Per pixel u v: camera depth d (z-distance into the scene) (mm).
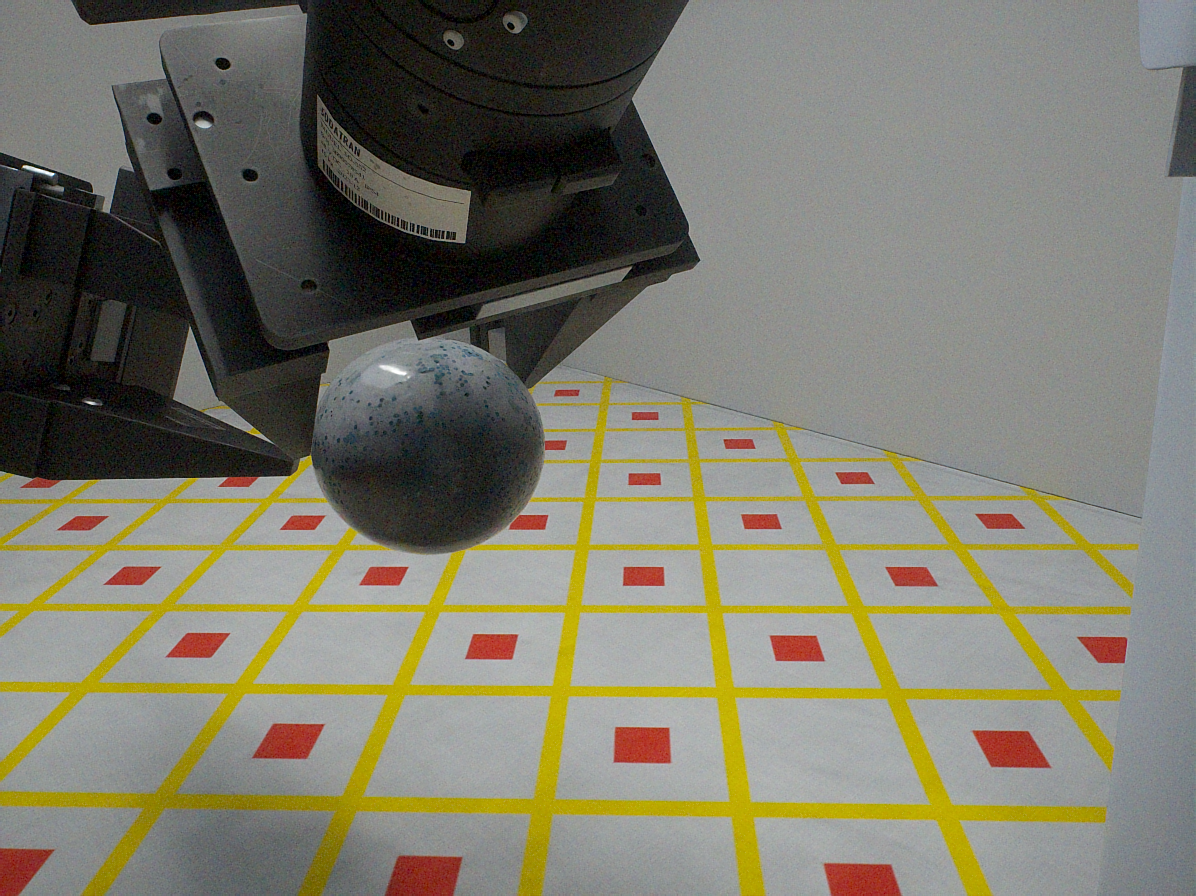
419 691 500
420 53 140
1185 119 193
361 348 1128
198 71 191
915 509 713
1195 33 171
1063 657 516
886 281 796
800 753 444
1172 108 609
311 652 540
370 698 495
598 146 169
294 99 197
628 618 568
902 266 781
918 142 744
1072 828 393
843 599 584
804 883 369
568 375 1114
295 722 477
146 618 583
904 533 673
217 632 564
